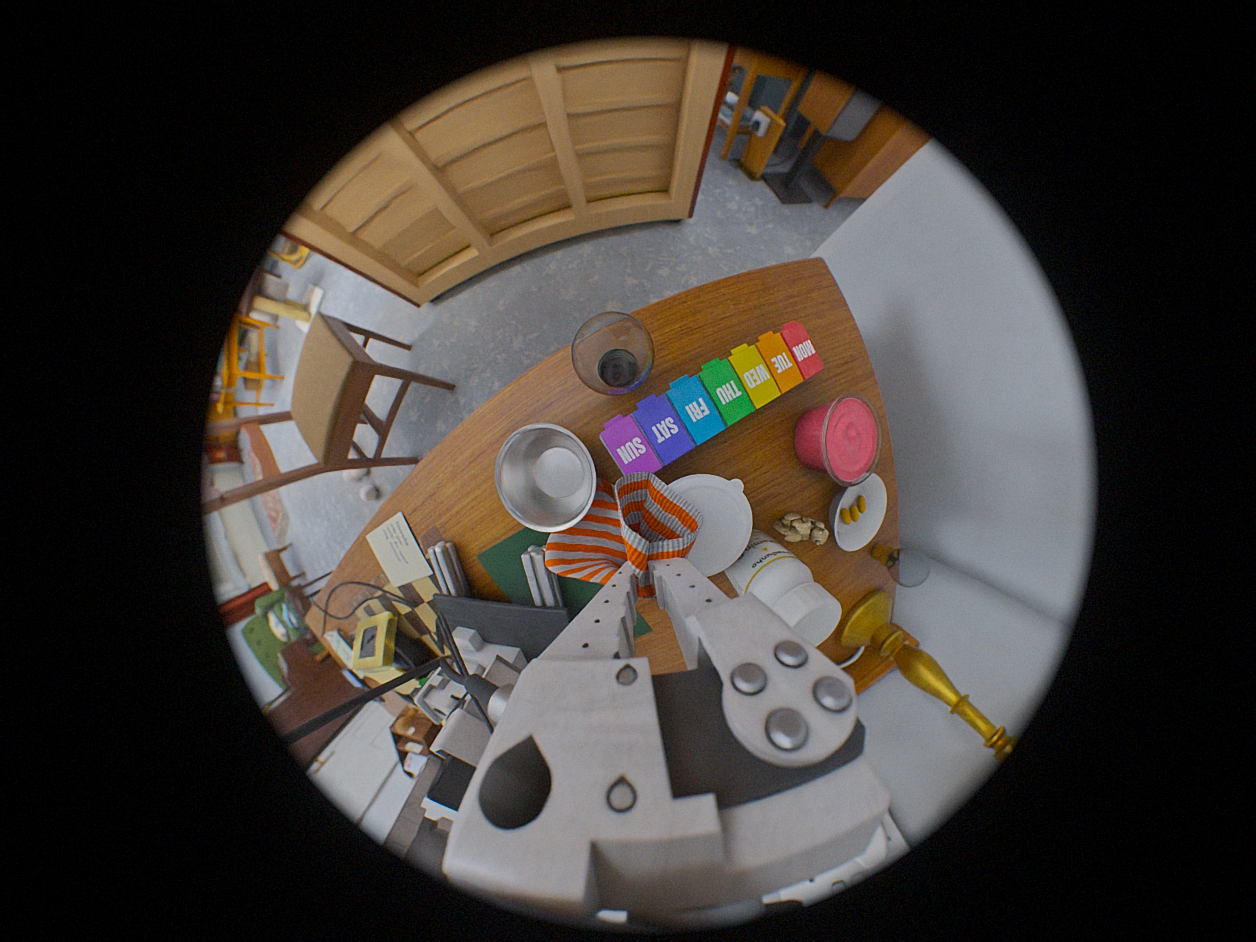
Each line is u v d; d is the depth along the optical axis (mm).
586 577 132
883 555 180
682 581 75
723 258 727
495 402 153
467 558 180
